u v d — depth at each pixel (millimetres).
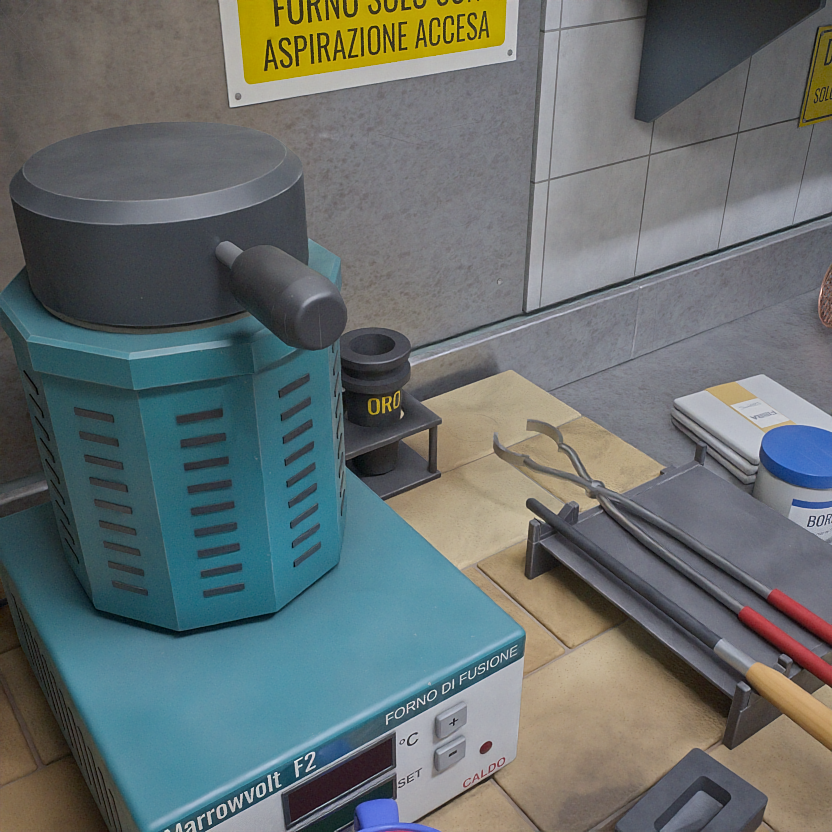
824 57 1201
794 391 1151
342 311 392
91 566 538
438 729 536
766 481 898
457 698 540
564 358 1141
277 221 469
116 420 473
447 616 561
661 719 658
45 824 592
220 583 532
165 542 507
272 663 531
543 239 1065
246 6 763
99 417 475
